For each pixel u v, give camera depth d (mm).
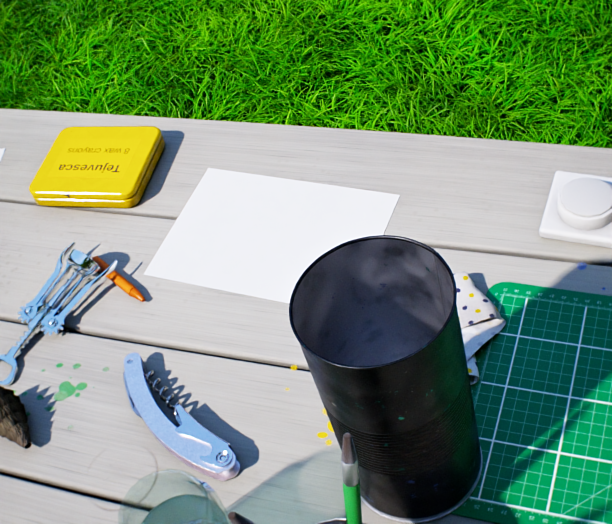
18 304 877
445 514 653
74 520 709
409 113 1989
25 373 818
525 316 757
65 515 713
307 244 859
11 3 2704
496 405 707
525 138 1896
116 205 935
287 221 884
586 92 1935
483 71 2088
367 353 660
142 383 766
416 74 2103
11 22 2583
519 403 704
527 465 668
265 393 757
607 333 731
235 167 950
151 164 960
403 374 521
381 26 2266
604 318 741
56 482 737
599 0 2215
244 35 2343
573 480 653
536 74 2052
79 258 856
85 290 850
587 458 662
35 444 764
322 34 2297
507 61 2116
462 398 585
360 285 609
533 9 2201
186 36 2377
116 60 2331
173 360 797
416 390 536
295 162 939
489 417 701
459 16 2225
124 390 785
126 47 2404
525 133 1946
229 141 980
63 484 735
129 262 887
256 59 2231
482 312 753
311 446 716
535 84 2002
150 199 942
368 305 625
